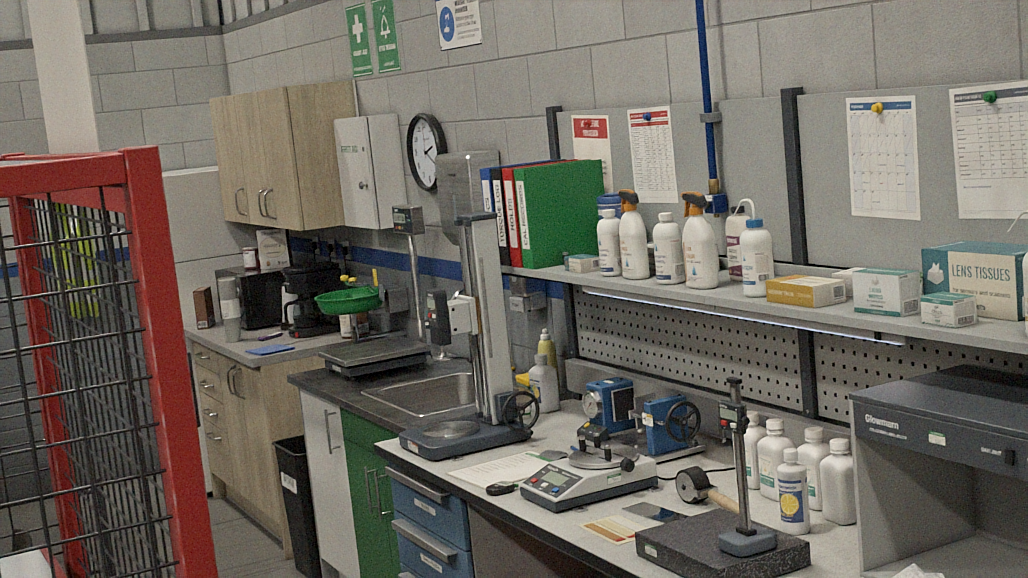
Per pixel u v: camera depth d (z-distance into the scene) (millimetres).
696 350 3724
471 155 4618
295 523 5557
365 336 5620
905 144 2887
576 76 4130
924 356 2937
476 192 4636
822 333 3232
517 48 4439
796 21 3187
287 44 6505
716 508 3135
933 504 2698
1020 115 2601
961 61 2754
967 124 2724
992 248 2569
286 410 5757
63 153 1832
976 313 2491
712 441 3708
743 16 3361
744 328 3509
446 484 3604
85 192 1579
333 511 5101
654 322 3894
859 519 2611
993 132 2667
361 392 4759
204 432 6844
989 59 2689
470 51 4752
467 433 3866
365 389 4811
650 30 3735
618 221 3565
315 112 5709
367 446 4639
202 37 7408
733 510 3053
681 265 3335
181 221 6701
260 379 5724
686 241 3224
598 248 3970
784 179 3268
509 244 3999
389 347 5124
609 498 3293
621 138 3897
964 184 2756
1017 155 2623
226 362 6197
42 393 2227
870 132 2976
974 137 2713
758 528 2718
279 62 6656
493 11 4549
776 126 3264
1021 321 2474
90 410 1899
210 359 6463
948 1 2760
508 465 3664
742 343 3527
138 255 1334
